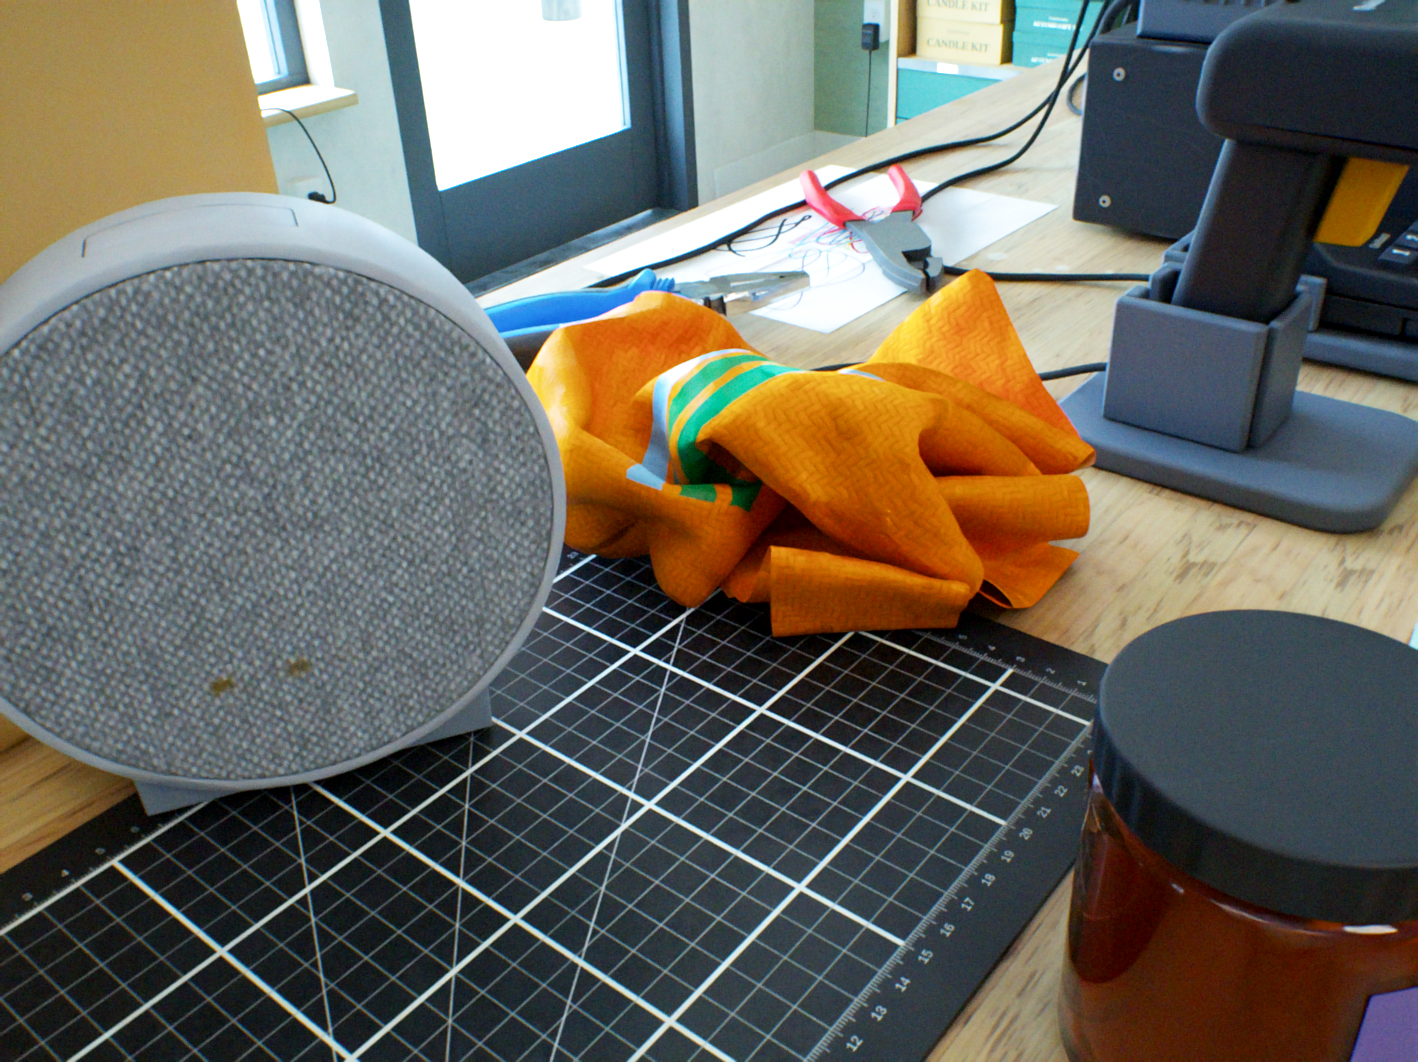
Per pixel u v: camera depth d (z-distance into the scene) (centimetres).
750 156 391.7
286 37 273.0
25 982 31.2
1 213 34.4
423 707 35.6
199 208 30.4
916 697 39.0
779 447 38.9
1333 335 56.9
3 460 28.6
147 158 37.2
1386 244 57.9
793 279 64.1
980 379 47.9
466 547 33.7
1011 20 336.5
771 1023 29.3
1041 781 35.7
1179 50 66.9
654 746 37.6
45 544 29.8
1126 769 23.2
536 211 345.3
